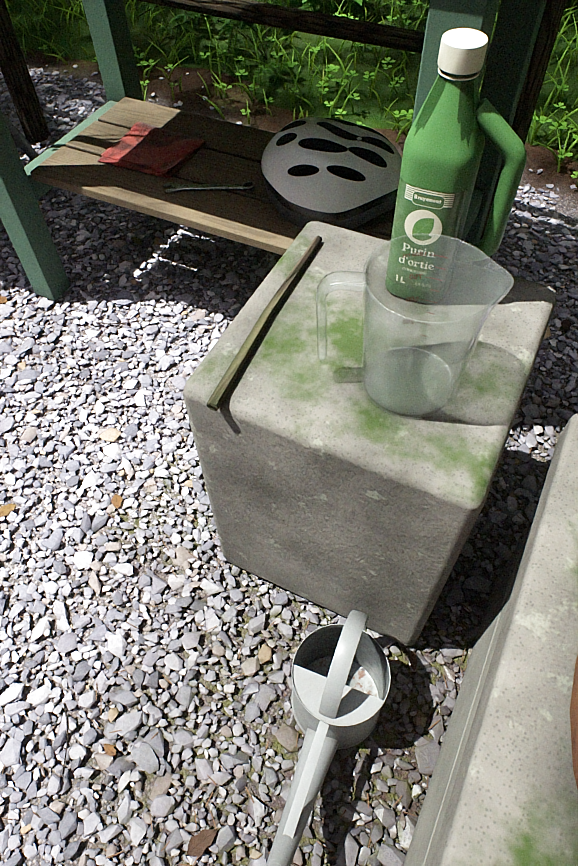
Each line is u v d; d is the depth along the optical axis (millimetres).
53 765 871
